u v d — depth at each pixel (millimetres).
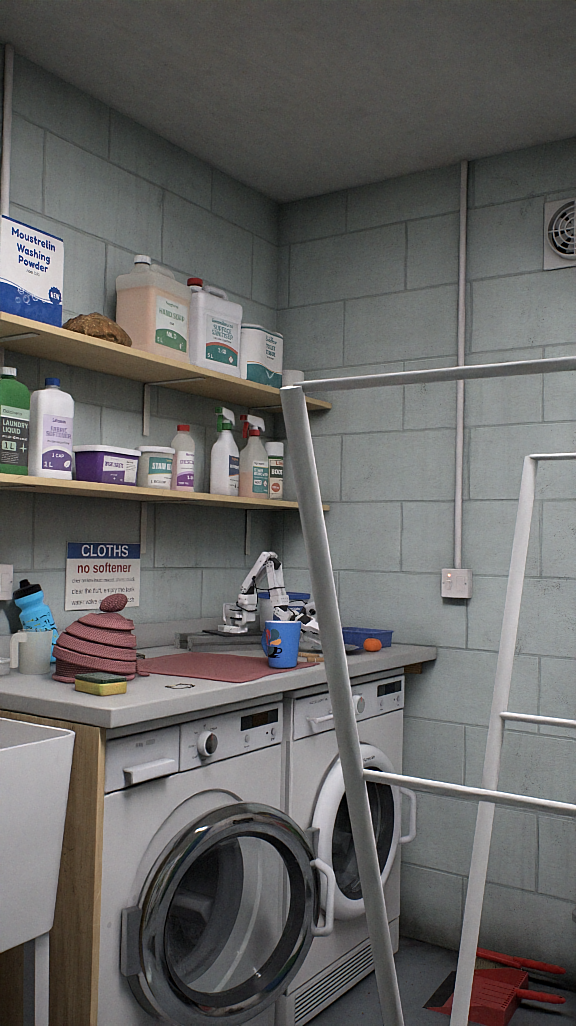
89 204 2460
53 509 2354
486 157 2791
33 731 1688
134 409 2604
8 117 2208
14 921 1524
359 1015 2355
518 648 2674
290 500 3136
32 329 2003
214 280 2910
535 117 2533
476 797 536
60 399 2190
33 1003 1585
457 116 2536
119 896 1747
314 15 2071
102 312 2500
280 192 3105
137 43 2203
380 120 2569
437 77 2330
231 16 2083
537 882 2616
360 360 3006
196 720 1942
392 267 2954
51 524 2348
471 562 2764
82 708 1687
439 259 2864
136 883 1798
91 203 2466
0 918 1499
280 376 2916
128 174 2585
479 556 2751
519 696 2666
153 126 2637
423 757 2825
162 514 2703
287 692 2241
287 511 3141
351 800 578
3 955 1777
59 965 1692
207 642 2565
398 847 2698
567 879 2570
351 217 3047
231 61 2275
